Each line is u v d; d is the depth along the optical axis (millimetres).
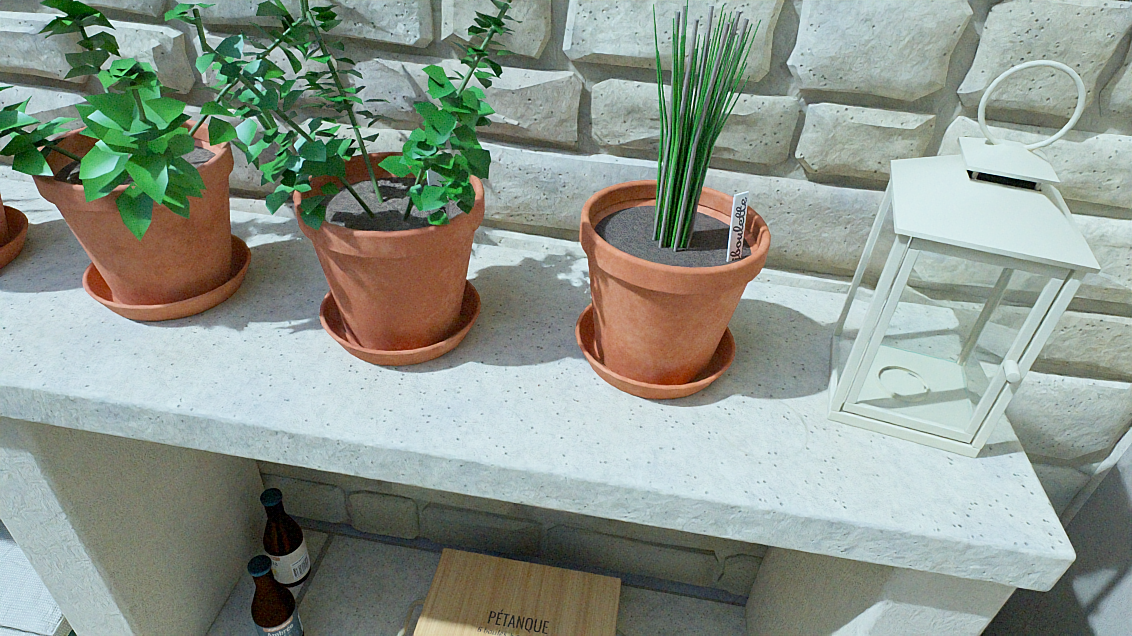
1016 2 613
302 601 1116
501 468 562
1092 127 671
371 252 552
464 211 548
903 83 660
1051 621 954
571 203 788
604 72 712
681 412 619
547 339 690
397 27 704
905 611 629
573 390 632
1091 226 714
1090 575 892
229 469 1055
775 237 769
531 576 1066
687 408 623
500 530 1154
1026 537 533
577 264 805
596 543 1141
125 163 523
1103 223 712
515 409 608
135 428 605
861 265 655
